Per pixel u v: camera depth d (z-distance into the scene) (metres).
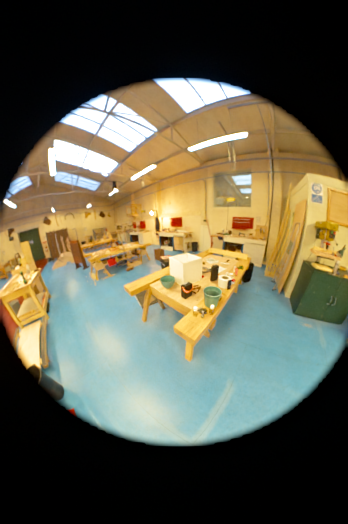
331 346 0.550
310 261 1.308
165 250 5.566
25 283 0.936
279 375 0.624
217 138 1.717
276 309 1.532
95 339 1.166
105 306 1.825
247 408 0.439
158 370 0.899
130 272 3.240
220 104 1.181
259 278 2.576
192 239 5.300
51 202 5.012
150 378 0.811
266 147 2.147
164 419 0.439
